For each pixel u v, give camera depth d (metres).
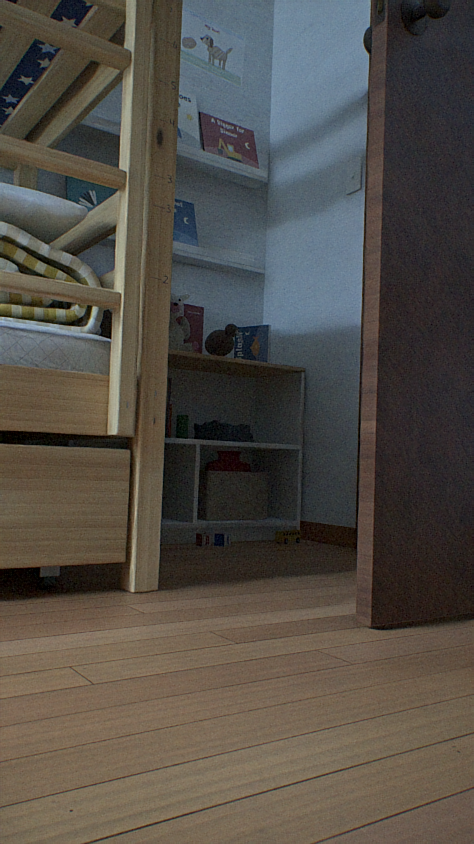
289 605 1.337
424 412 1.227
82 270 1.539
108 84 1.719
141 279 1.450
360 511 1.177
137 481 1.412
